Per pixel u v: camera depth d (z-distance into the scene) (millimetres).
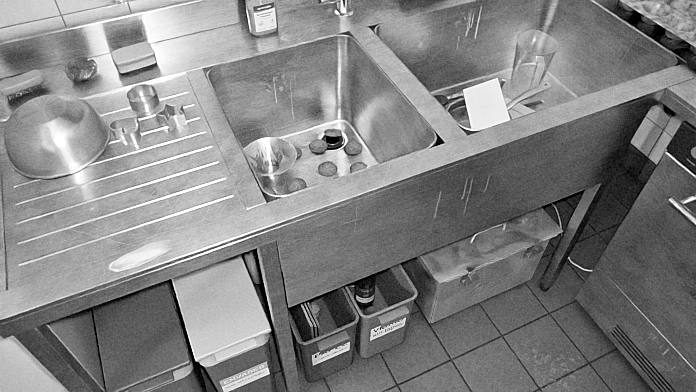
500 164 1167
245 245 970
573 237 1661
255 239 970
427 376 1701
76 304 885
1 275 889
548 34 1689
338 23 1416
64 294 866
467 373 1708
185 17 1342
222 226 960
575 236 1662
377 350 1727
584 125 1195
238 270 1398
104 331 1281
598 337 1793
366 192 1017
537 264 1809
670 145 1292
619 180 2276
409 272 1785
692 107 1195
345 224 1070
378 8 1469
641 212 1441
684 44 1358
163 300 1338
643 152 2221
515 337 1792
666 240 1394
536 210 1720
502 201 1287
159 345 1257
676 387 1533
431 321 1756
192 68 1280
